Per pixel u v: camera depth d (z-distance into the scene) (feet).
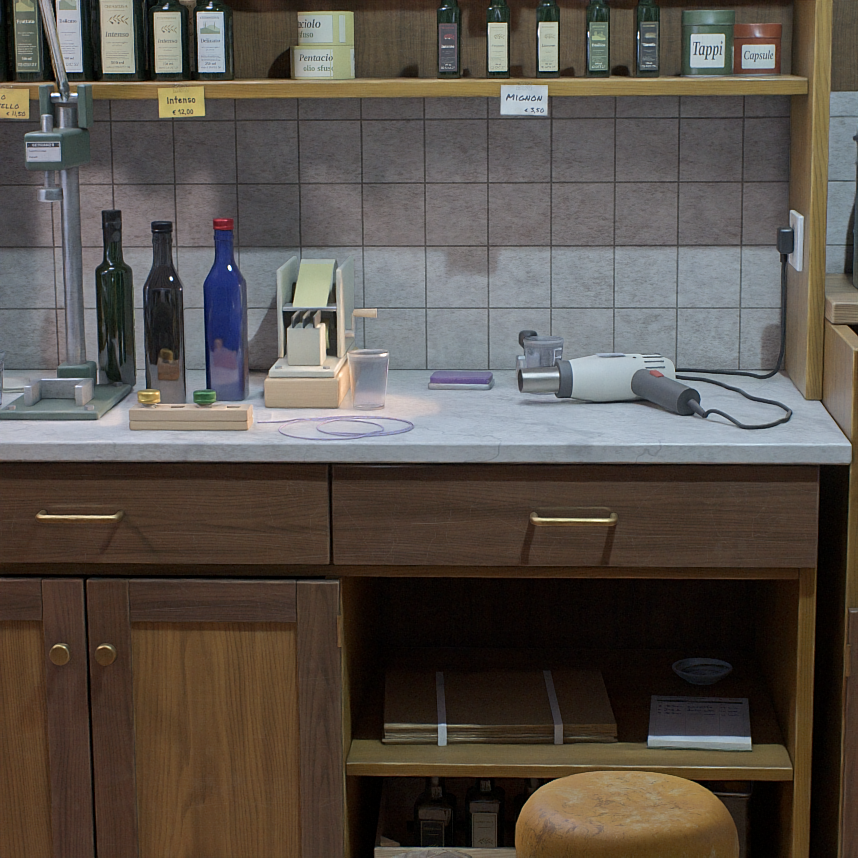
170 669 9.738
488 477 9.455
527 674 10.839
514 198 11.208
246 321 10.529
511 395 10.592
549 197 11.196
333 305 10.634
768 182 11.113
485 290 11.310
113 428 9.792
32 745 9.848
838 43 10.958
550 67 10.466
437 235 11.270
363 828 10.806
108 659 9.605
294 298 10.645
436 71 11.108
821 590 10.389
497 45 10.442
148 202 11.329
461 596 11.625
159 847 9.905
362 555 9.557
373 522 9.526
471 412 10.126
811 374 10.338
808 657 9.593
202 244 11.354
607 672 11.186
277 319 11.407
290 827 9.848
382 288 11.341
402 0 11.050
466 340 11.366
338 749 9.738
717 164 11.111
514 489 9.458
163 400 10.337
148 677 9.751
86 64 10.591
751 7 10.950
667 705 10.494
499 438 9.469
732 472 9.384
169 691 9.758
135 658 9.738
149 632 9.710
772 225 11.154
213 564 9.684
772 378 11.042
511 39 11.054
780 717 10.294
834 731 9.898
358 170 11.230
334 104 11.172
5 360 11.539
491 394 10.627
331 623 9.626
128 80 10.536
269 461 9.458
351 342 11.085
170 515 9.576
